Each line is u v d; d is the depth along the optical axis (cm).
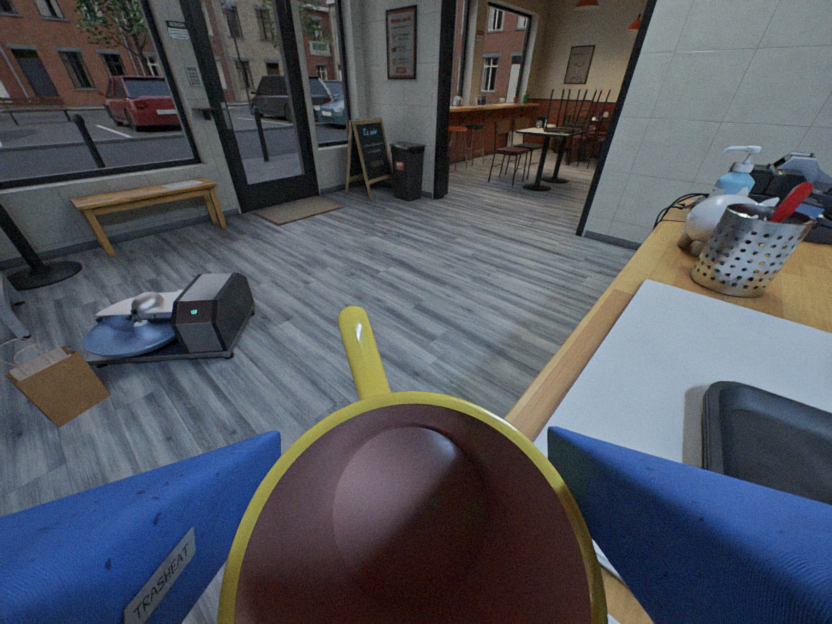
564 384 44.2
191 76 295.5
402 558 14.7
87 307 216.6
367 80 422.9
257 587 8.2
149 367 171.1
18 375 132.5
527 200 428.7
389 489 15.8
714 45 218.4
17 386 132.0
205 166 332.4
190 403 152.0
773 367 45.1
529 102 753.7
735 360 46.2
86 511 5.3
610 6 607.6
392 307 219.1
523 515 11.0
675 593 5.3
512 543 12.1
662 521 5.6
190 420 144.3
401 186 415.4
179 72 290.6
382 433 16.7
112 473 124.4
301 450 8.4
